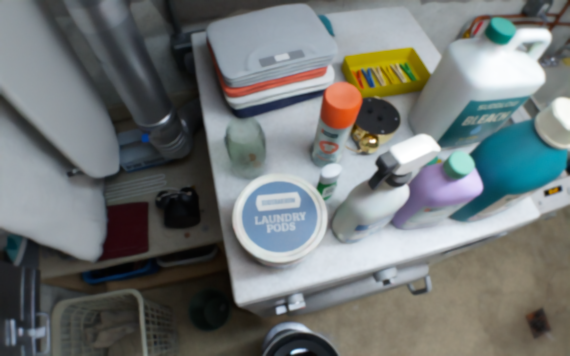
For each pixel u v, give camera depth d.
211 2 0.920
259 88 0.652
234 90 0.633
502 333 1.708
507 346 1.672
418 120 0.679
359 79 0.767
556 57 1.480
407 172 0.388
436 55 0.838
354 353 1.670
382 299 1.805
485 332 1.714
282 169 0.664
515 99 0.543
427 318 1.756
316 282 0.561
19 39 0.441
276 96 0.686
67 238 0.686
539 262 1.905
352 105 0.492
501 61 0.488
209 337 1.695
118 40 0.528
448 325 1.736
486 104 0.541
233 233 0.598
